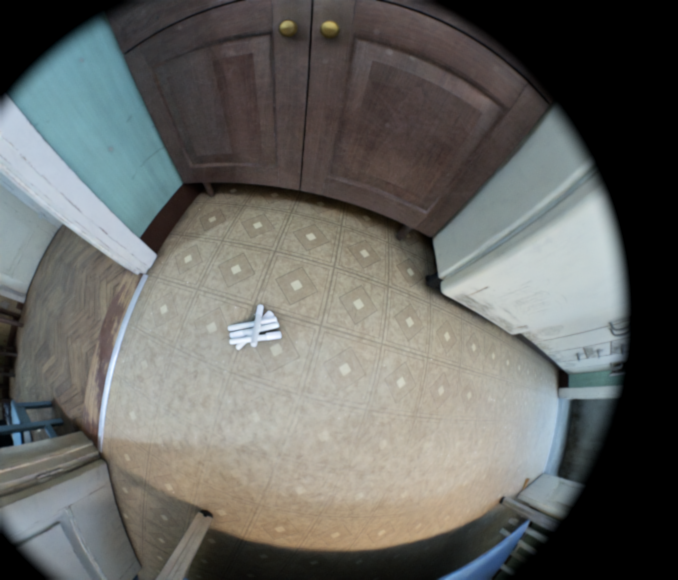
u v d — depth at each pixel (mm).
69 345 463
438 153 182
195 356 451
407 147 212
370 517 282
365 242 540
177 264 536
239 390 425
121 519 241
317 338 457
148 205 425
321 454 369
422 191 291
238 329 469
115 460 339
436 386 397
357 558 210
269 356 448
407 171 266
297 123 251
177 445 376
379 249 532
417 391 400
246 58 107
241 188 637
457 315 457
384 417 388
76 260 608
